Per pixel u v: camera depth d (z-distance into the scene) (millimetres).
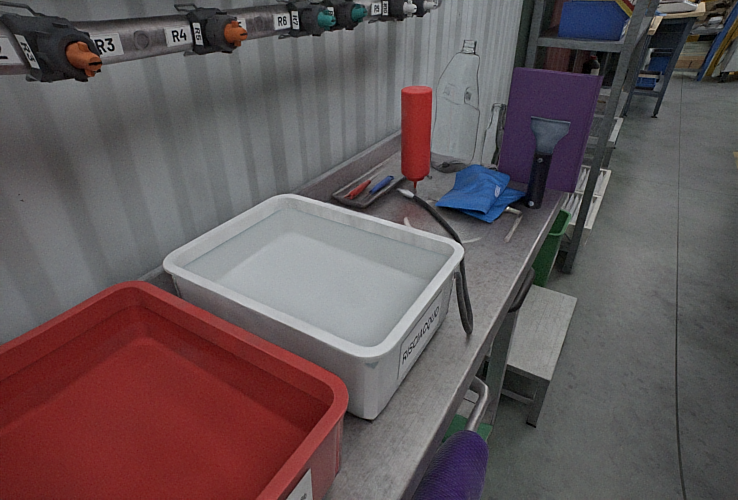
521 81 818
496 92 1684
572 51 2723
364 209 808
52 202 443
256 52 626
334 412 321
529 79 809
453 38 1202
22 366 388
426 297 432
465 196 806
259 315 434
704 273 2138
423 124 795
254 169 684
